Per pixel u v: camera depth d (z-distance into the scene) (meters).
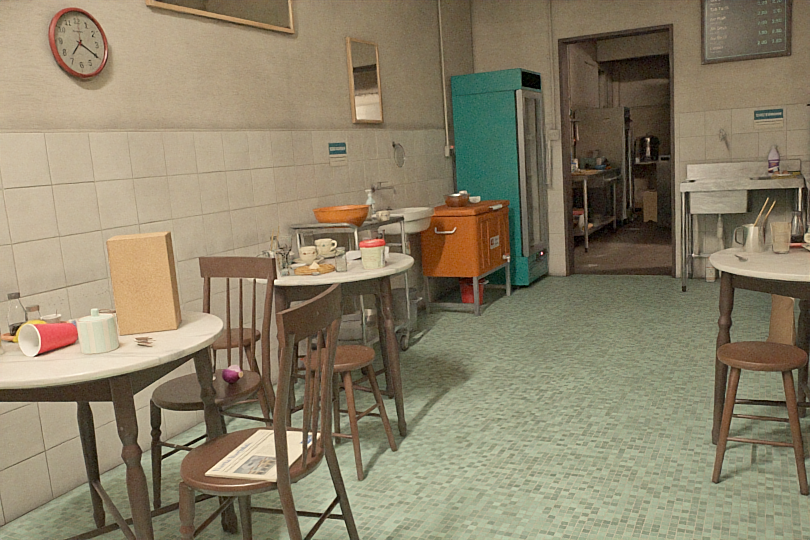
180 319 2.214
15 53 2.560
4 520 2.536
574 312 5.129
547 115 6.373
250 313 3.757
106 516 2.550
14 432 2.568
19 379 1.694
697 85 5.774
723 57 5.645
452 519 2.364
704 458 2.671
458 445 2.958
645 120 13.112
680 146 5.910
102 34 2.858
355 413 2.708
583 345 4.281
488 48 6.509
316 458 1.849
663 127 12.993
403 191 5.334
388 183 5.119
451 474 2.696
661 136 13.036
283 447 1.698
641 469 2.622
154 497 2.549
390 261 3.166
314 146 4.274
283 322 1.607
